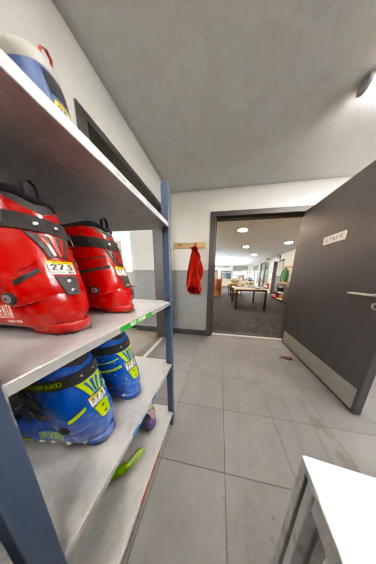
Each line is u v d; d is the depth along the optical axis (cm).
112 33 57.7
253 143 104.6
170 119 89.2
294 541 23.0
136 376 50.7
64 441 34.8
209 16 53.7
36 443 36.8
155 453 59.7
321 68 66.7
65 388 31.2
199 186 155.5
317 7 51.7
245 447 70.2
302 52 62.0
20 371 16.7
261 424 81.2
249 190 154.5
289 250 520.6
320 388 108.1
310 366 127.8
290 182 146.7
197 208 167.6
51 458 33.8
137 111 85.1
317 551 21.5
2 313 25.3
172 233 179.2
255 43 59.8
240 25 55.5
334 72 68.0
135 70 68.1
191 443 71.6
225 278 1198.0
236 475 60.2
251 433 76.5
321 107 82.0
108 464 32.9
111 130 80.2
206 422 81.9
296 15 53.3
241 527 47.8
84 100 64.4
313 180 143.1
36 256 23.7
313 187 144.3
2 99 15.7
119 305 42.5
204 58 64.1
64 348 22.0
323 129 94.1
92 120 67.6
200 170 132.0
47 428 34.5
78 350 22.4
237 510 51.2
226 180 145.3
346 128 93.3
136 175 103.2
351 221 95.9
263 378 118.0
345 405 92.7
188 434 75.6
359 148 107.6
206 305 193.1
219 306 398.9
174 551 43.5
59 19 53.5
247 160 120.0
